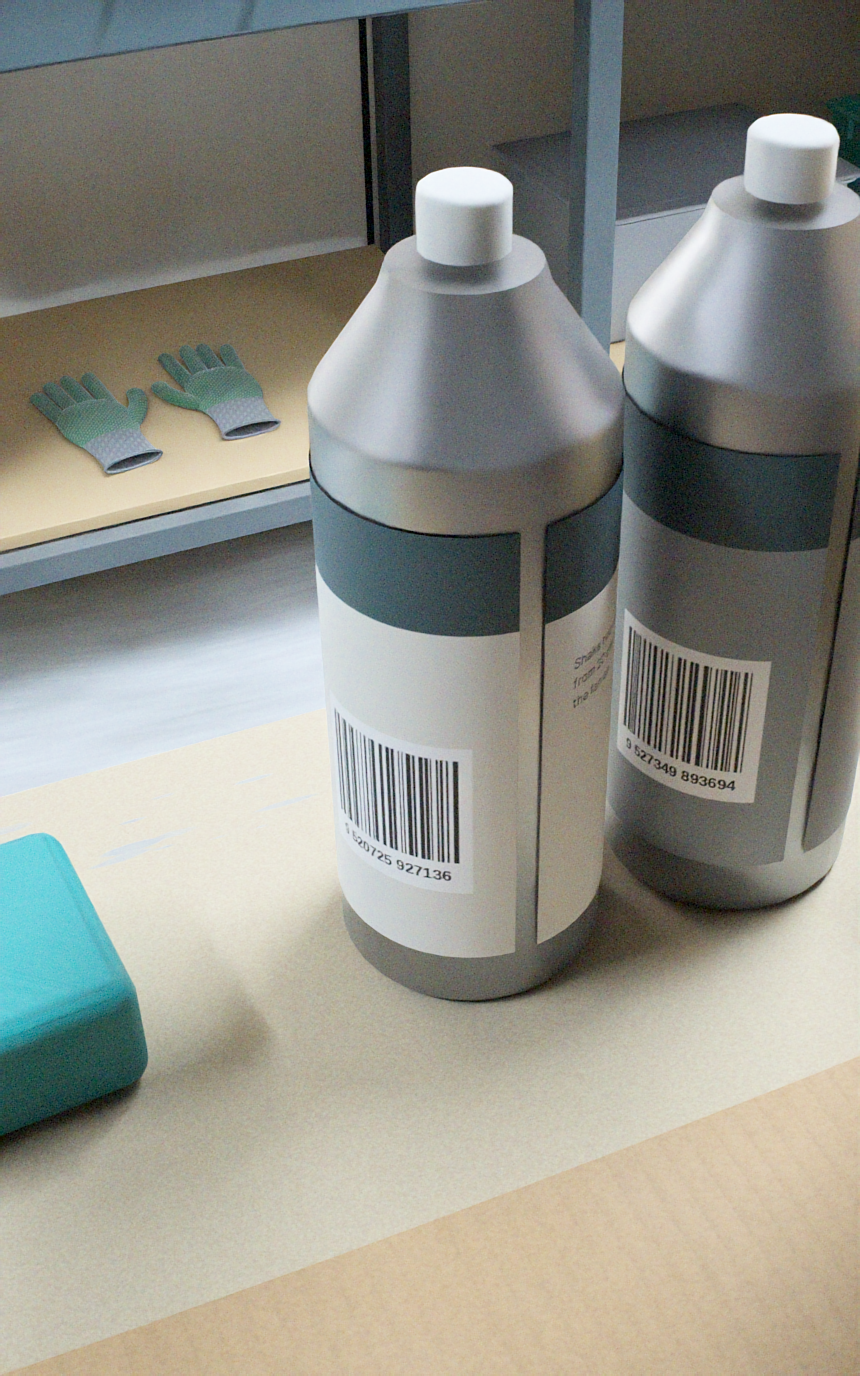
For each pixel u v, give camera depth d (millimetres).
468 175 327
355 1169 377
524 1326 340
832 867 451
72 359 2176
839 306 348
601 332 1935
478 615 344
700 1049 402
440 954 404
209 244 2401
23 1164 378
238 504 1925
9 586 1845
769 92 2635
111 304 2304
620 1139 382
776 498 362
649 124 2326
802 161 342
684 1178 369
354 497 338
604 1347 336
